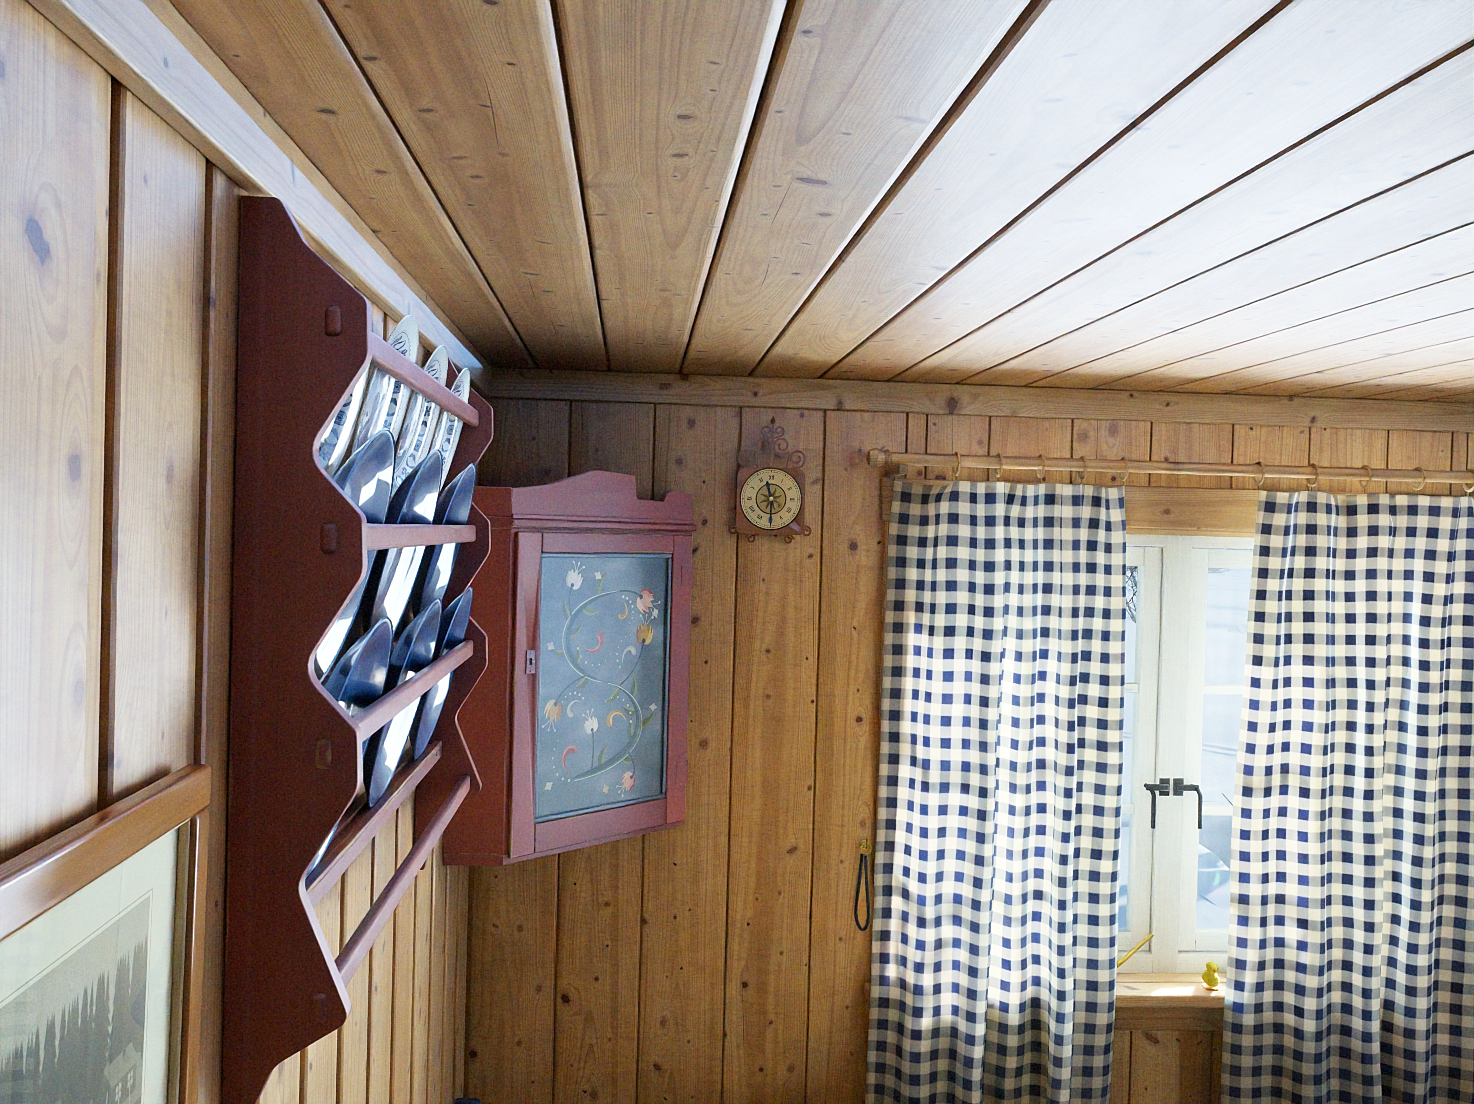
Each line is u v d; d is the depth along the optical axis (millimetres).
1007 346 2245
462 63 936
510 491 2314
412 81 978
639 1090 2802
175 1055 907
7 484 674
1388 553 2756
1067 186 1218
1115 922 2761
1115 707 2715
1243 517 2856
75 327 750
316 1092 1399
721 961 2805
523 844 2349
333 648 1283
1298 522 2754
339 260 1330
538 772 2383
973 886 2683
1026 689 2698
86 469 771
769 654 2800
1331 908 2795
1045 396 2815
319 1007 1061
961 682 2707
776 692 2803
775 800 2807
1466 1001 2794
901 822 2757
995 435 2832
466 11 841
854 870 2824
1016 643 2705
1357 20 816
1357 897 2767
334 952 1469
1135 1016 2862
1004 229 1408
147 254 857
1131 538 2917
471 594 1915
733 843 2807
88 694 784
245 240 1049
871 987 2745
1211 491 2849
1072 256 1518
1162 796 2933
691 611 2785
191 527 958
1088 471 2846
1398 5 792
